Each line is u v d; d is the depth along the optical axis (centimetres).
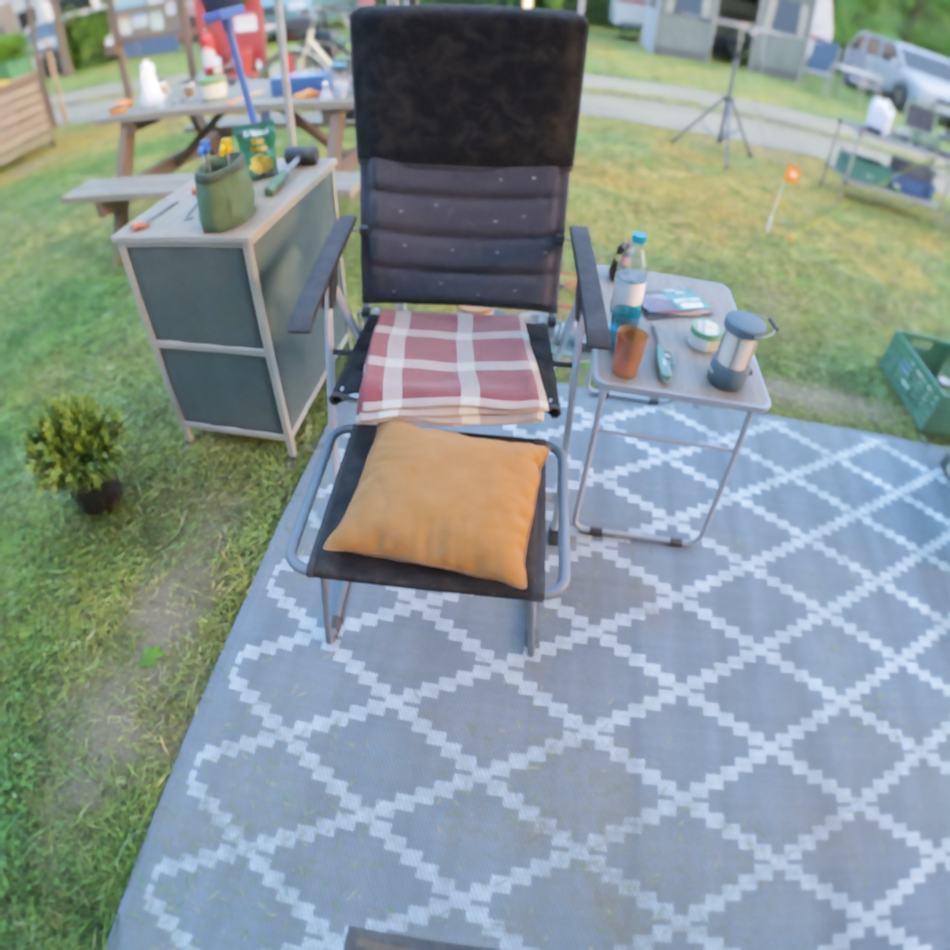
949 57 1398.9
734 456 136.0
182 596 143.3
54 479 135.9
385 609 142.8
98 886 92.0
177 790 108.2
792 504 168.0
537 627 139.7
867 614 139.4
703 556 154.5
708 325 136.3
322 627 138.7
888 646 132.2
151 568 147.9
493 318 149.2
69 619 136.1
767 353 227.8
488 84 120.2
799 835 101.2
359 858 101.5
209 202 121.7
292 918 92.2
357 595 145.4
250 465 176.7
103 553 151.7
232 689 125.9
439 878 99.1
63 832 97.7
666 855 101.1
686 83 748.2
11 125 441.1
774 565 151.9
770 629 137.9
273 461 178.6
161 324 150.6
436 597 145.6
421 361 130.1
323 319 185.9
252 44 497.9
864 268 301.6
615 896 96.0
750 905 92.1
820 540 158.1
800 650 133.2
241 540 156.5
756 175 415.8
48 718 116.5
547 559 154.0
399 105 124.9
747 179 404.0
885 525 161.8
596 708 124.7
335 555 102.9
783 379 213.3
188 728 118.9
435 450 107.7
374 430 126.2
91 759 110.9
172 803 106.1
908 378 203.8
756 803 107.2
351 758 116.2
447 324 147.3
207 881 95.6
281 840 102.9
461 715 123.8
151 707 120.9
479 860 101.8
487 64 117.0
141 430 186.9
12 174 446.6
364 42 114.8
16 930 82.1
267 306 145.1
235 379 159.9
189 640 134.5
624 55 929.0
